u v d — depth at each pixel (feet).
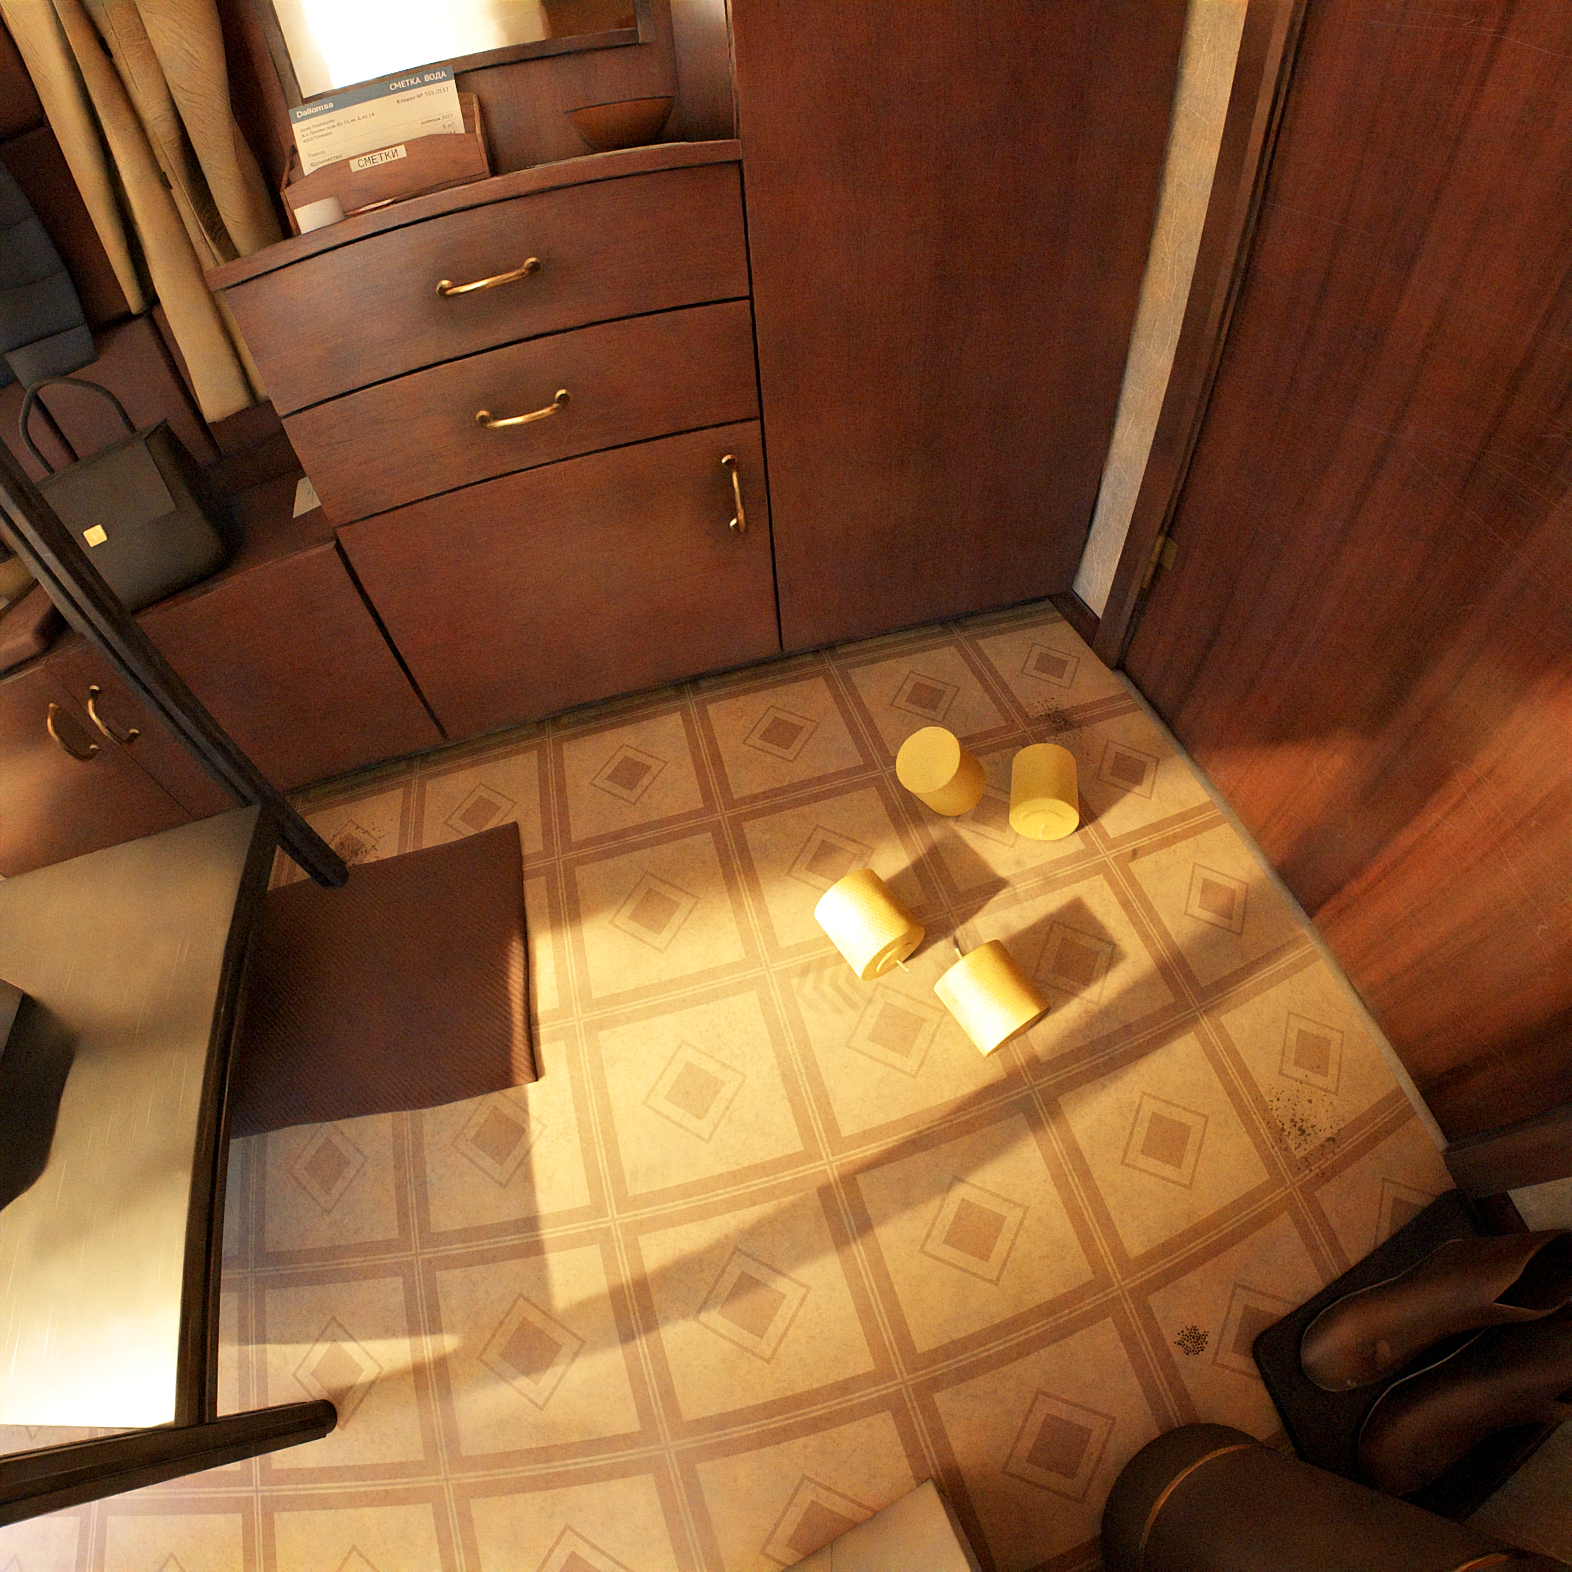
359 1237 1.998
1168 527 2.988
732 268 2.093
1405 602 1.865
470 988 2.665
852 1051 2.498
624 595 3.033
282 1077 2.366
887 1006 2.608
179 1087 1.648
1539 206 0.992
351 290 1.712
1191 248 2.185
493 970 2.720
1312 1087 2.204
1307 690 2.429
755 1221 2.104
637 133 2.101
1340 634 2.190
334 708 2.915
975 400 2.772
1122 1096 2.297
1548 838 1.485
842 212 2.025
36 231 1.526
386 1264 1.944
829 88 1.674
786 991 2.669
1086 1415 1.593
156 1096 1.619
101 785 2.643
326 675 2.770
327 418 1.990
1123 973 2.619
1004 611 4.129
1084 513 3.446
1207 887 2.839
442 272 1.788
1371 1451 1.273
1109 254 2.341
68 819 2.687
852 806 3.237
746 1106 2.376
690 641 3.355
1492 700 1.615
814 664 3.875
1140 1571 1.097
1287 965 2.554
